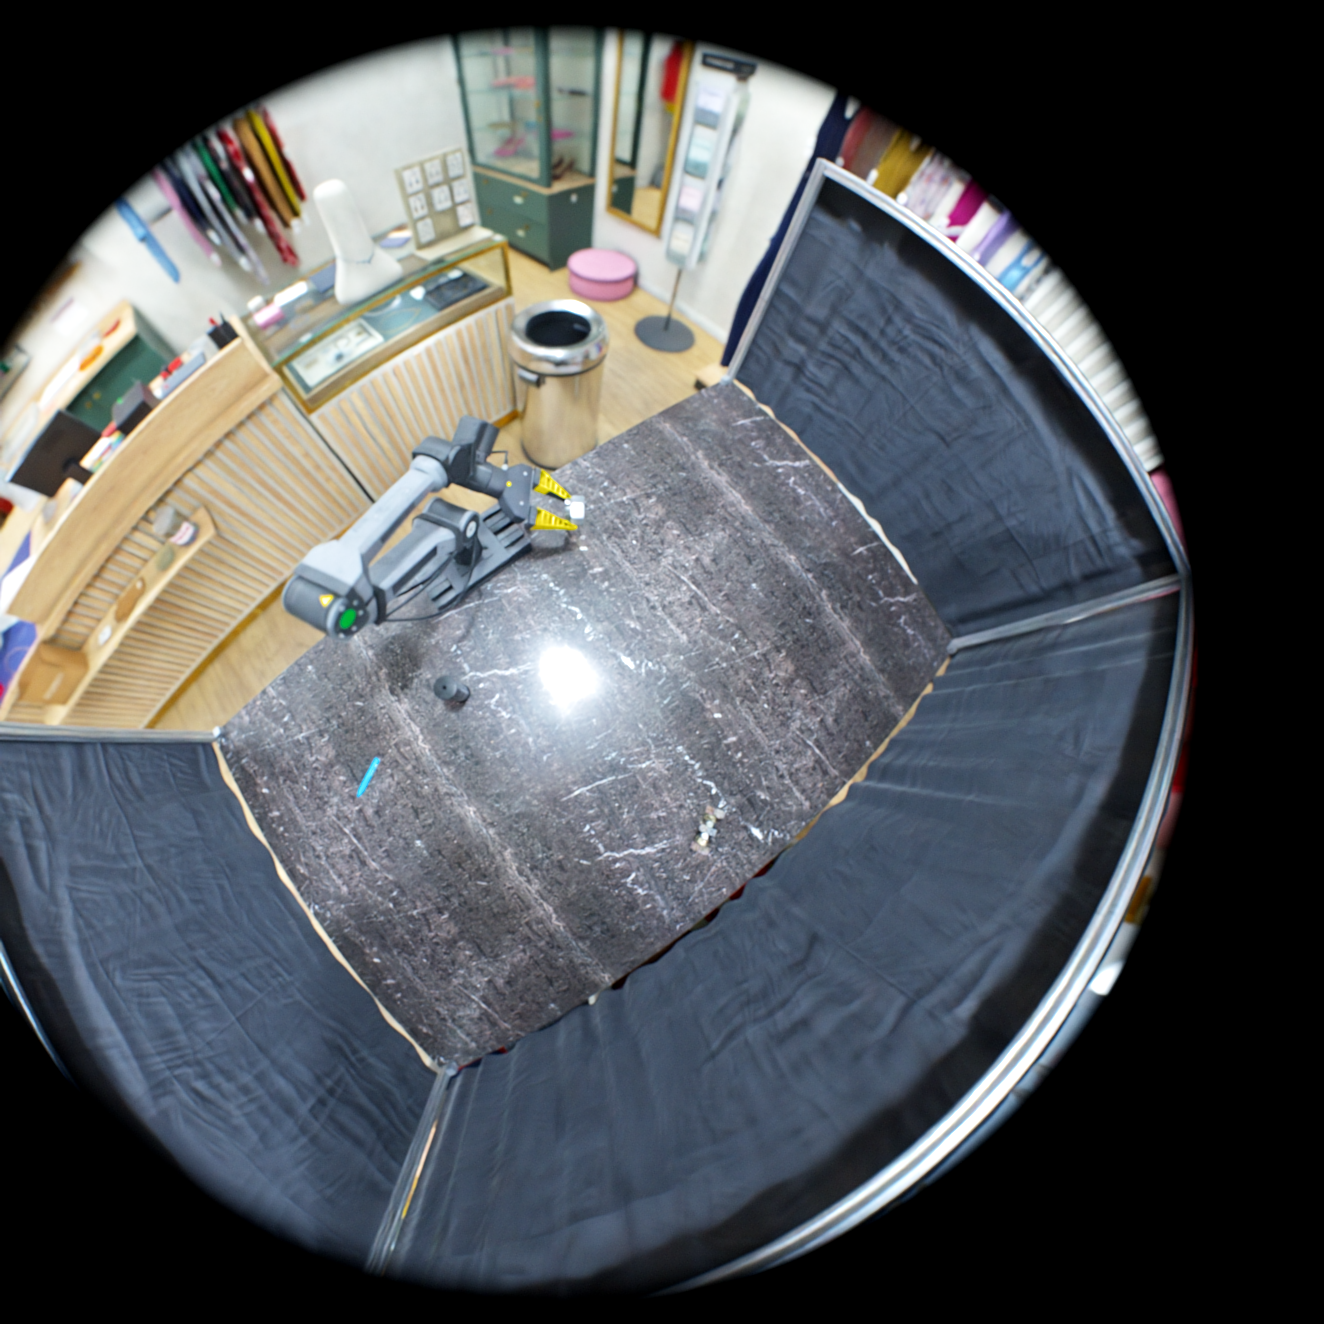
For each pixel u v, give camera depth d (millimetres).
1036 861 259
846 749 718
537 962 661
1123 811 190
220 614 1500
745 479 820
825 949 414
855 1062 248
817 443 800
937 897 348
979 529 559
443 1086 562
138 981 293
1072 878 203
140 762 522
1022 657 523
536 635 765
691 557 788
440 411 1508
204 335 1690
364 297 913
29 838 259
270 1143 260
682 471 823
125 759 492
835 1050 279
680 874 686
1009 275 474
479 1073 572
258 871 635
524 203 1706
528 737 733
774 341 703
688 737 729
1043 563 462
